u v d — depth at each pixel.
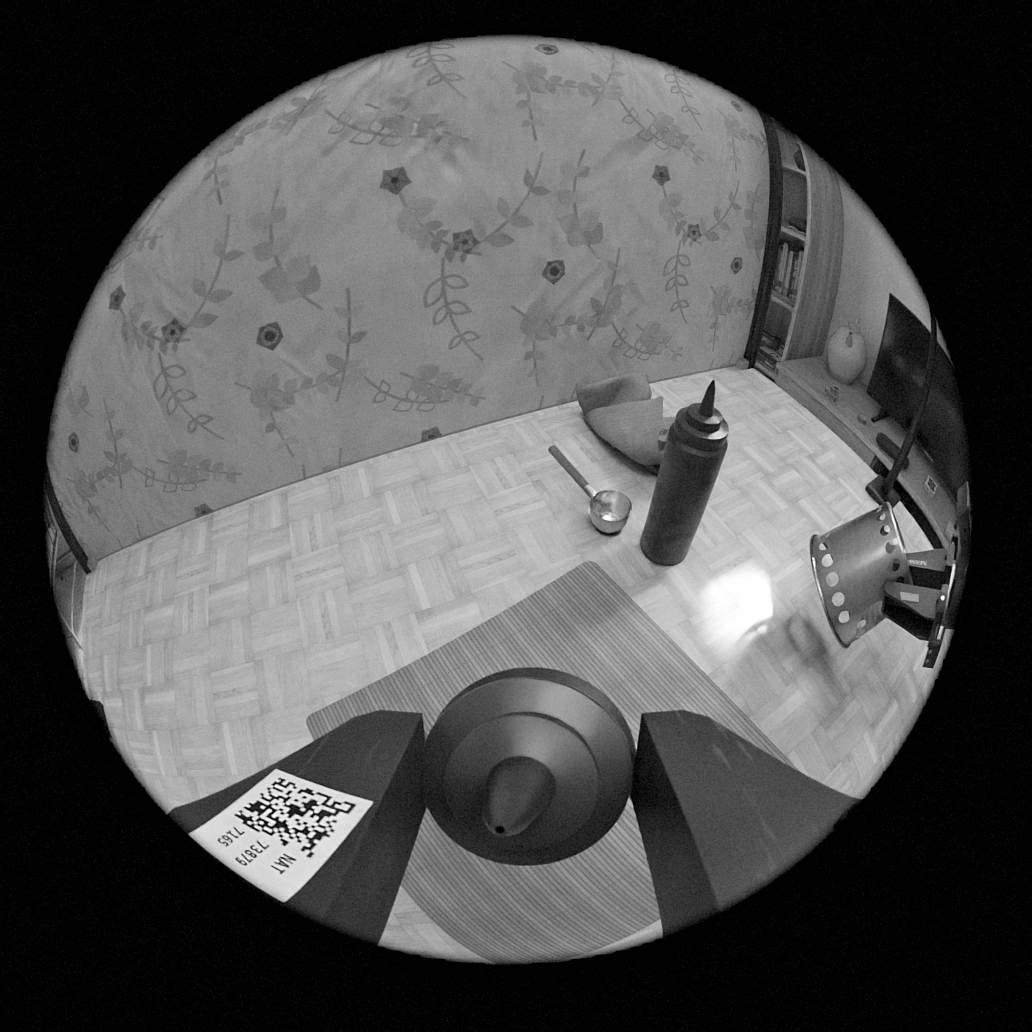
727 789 0.057
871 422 1.098
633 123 0.384
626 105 0.359
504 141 0.370
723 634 0.394
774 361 1.467
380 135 0.319
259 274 0.373
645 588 0.439
